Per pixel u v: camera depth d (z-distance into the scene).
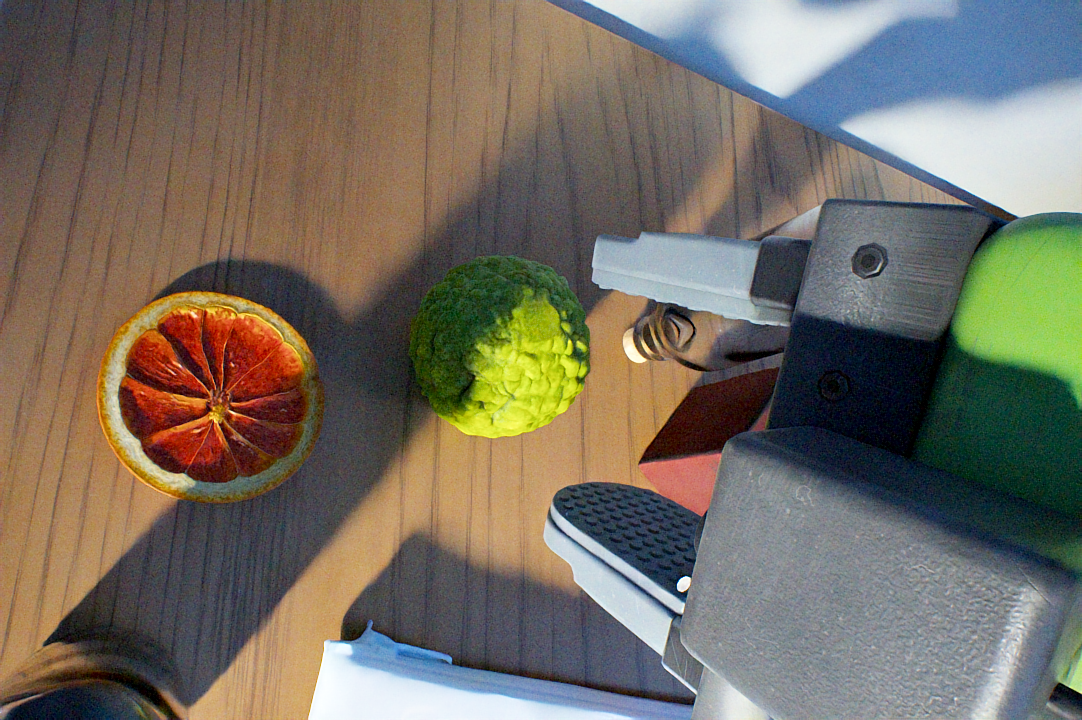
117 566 0.163
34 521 0.157
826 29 0.326
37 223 0.171
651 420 0.264
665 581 0.126
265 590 0.179
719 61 0.348
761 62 0.349
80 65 0.185
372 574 0.194
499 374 0.175
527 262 0.188
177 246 0.187
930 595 0.060
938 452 0.079
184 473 0.171
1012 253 0.072
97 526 0.163
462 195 0.242
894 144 0.421
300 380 0.192
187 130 0.196
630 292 0.134
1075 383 0.068
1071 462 0.068
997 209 0.504
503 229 0.248
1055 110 0.387
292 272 0.203
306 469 0.191
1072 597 0.054
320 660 0.182
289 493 0.188
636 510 0.157
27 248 0.169
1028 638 0.055
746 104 0.349
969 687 0.058
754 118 0.350
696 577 0.083
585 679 0.222
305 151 0.214
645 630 0.127
